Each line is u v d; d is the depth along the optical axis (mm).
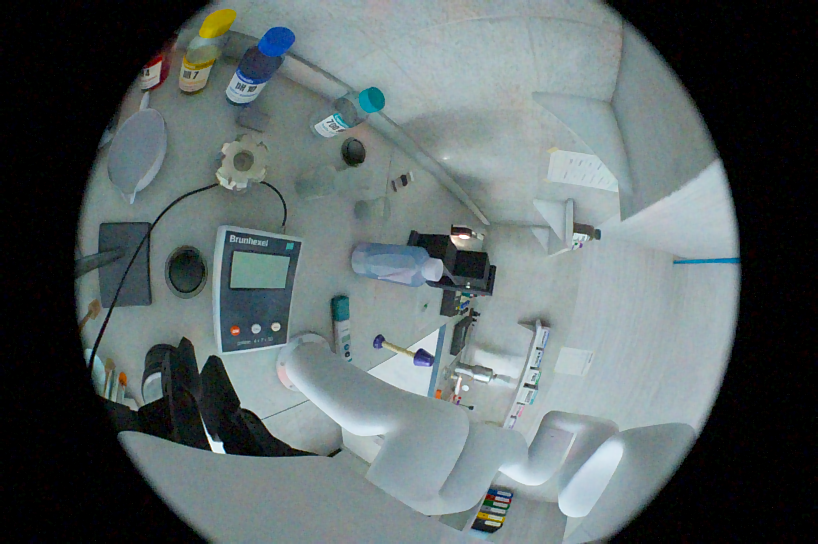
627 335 873
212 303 193
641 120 75
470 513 1079
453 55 181
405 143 474
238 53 101
